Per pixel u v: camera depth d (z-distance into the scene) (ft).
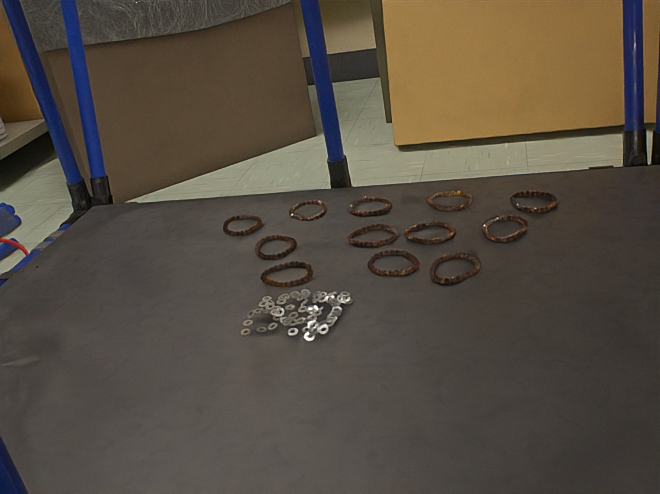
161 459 2.163
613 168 3.475
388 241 3.162
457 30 5.300
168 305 3.018
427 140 5.534
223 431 2.229
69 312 3.116
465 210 3.342
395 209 3.488
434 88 5.434
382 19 5.937
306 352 2.534
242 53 5.802
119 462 2.183
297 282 2.966
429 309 2.644
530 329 2.426
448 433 2.050
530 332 2.411
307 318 2.625
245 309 2.877
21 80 6.992
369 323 2.630
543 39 5.164
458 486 1.869
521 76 5.258
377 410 2.192
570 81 5.181
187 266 3.322
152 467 2.138
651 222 2.937
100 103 5.378
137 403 2.437
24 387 2.647
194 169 5.925
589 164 4.808
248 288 3.030
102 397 2.504
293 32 5.963
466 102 5.397
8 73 6.985
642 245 2.788
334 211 3.594
